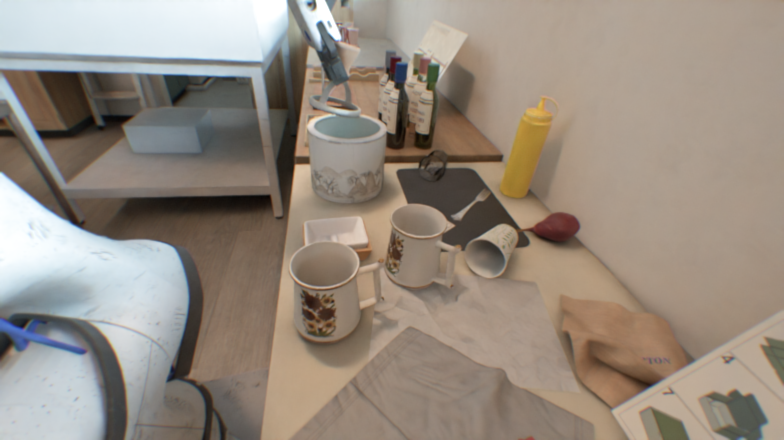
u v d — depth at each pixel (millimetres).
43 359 232
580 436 412
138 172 1892
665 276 563
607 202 674
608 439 414
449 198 849
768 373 322
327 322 463
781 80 410
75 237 248
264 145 1735
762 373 325
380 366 468
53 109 2520
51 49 1350
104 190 1748
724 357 351
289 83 2750
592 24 692
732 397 336
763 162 430
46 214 237
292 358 472
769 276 429
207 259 1704
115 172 1875
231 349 1315
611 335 527
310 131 739
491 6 1100
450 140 1112
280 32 2091
